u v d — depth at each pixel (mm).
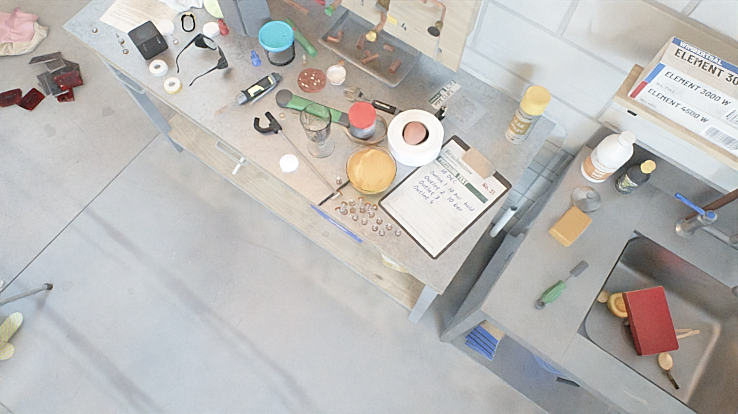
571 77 1286
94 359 2084
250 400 2029
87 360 2083
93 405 2021
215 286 2195
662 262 1388
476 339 1971
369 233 1344
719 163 1212
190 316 2148
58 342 2108
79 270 2219
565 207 1372
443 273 1305
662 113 993
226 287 2194
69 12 2730
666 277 1436
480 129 1458
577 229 1313
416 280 2021
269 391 2042
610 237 1342
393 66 1502
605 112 1310
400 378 2061
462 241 1337
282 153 1428
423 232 1340
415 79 1519
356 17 1584
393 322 2142
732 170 1204
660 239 1341
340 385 2051
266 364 2079
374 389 2046
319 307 2164
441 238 1335
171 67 1532
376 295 2183
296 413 2013
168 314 2151
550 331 1254
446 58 1315
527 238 1340
